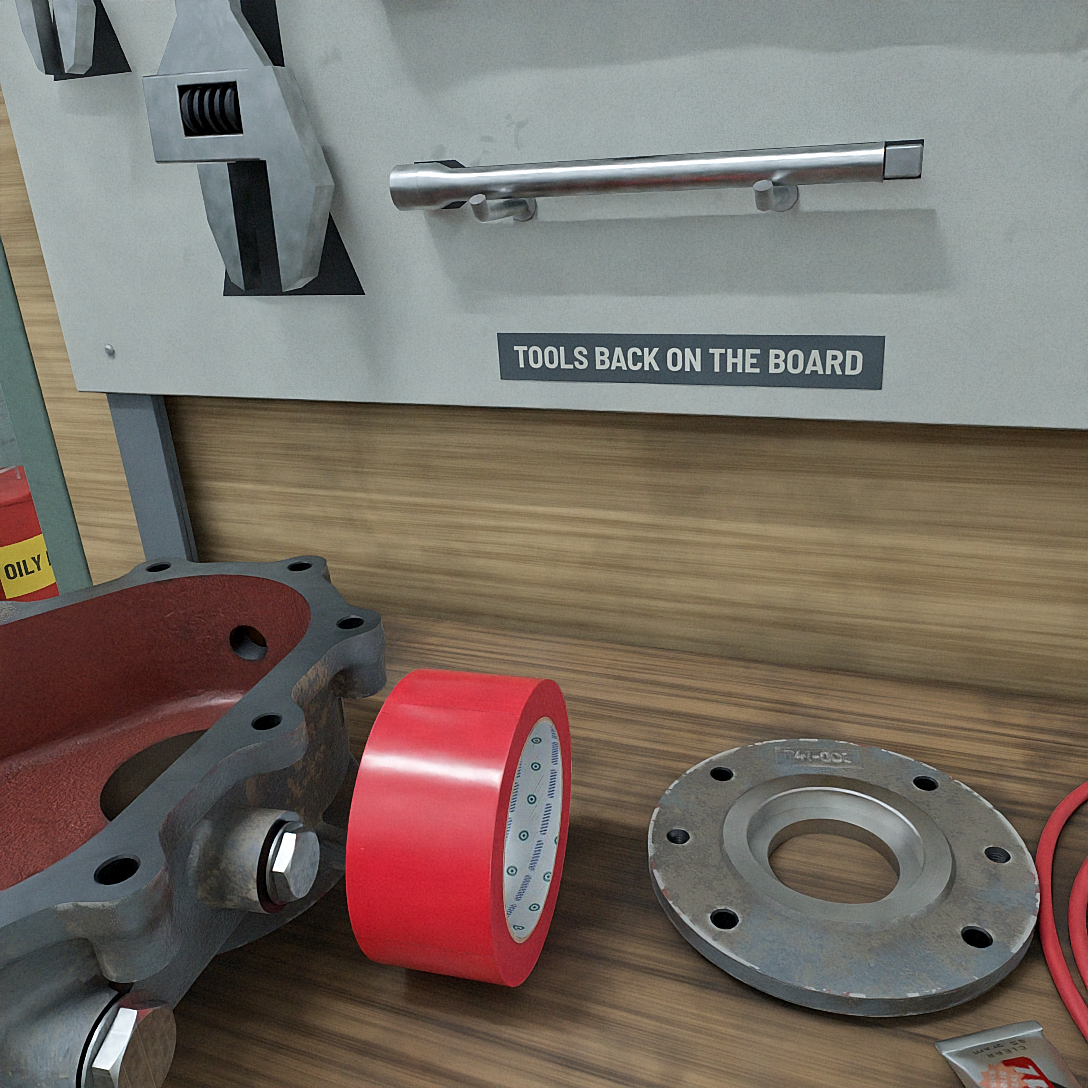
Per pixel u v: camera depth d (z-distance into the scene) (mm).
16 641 428
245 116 486
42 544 2267
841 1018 330
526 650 585
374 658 400
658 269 475
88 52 524
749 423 520
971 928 344
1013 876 365
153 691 472
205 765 313
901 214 426
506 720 322
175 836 295
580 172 446
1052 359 426
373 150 507
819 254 445
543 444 571
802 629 555
